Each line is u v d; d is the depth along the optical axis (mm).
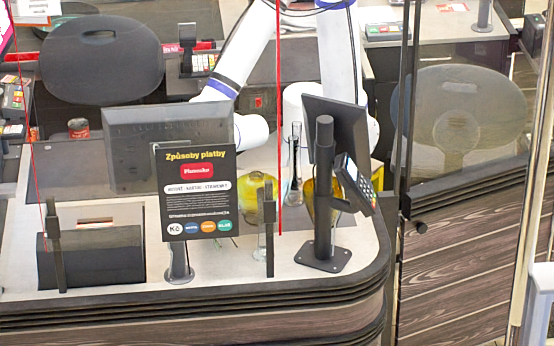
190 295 3185
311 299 3231
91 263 3201
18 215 3521
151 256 3338
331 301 3251
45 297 3191
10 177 3716
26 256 3348
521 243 1926
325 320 3300
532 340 2024
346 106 3077
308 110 3127
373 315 3377
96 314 3190
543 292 1945
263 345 3312
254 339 3312
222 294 3190
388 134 4675
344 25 3532
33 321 3175
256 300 3212
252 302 3221
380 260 3298
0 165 3682
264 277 3248
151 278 3253
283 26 4553
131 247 3204
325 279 3230
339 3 3448
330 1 3478
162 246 3377
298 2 4761
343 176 3070
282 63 4314
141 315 3200
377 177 4067
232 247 3367
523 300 1987
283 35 4508
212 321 3260
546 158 1834
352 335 3340
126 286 3225
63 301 3170
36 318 3179
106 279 3226
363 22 4578
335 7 3489
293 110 3875
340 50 3584
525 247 1925
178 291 3197
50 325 3190
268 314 3267
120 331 3246
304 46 4427
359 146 3141
